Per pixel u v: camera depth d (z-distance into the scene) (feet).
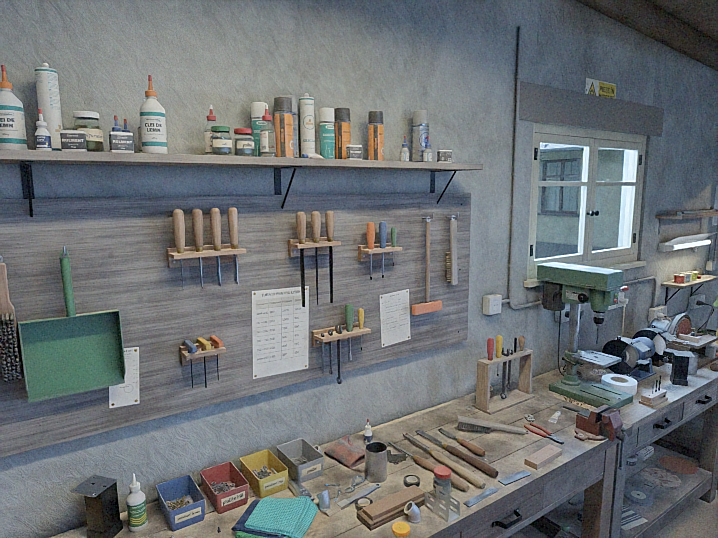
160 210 4.669
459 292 7.143
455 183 6.960
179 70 4.700
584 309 9.291
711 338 9.208
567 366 7.987
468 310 7.447
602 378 8.052
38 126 3.785
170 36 4.616
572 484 6.162
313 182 5.674
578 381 7.963
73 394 4.440
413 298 6.647
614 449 6.656
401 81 6.204
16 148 3.804
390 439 6.310
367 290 6.188
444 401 7.398
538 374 8.701
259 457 5.597
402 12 6.081
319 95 5.578
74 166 4.308
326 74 5.594
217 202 4.970
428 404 7.211
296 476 5.357
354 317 6.126
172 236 4.762
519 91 7.390
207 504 5.022
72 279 4.322
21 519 4.410
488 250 7.534
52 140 3.964
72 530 4.611
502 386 7.335
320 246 5.453
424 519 4.763
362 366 6.295
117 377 4.526
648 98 9.671
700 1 8.790
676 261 11.271
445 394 7.391
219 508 4.842
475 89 6.954
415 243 6.544
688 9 9.146
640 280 10.269
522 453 5.938
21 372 4.145
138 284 4.640
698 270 12.029
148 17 4.490
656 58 9.660
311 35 5.429
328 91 5.636
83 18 4.205
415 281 6.629
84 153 3.828
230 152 4.601
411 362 6.910
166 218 4.709
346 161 5.198
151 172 4.673
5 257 4.025
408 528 4.571
